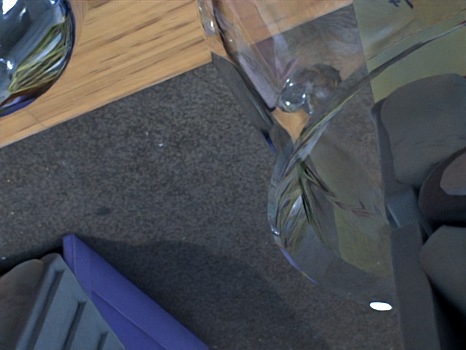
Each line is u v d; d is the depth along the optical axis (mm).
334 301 2413
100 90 395
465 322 119
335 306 2429
